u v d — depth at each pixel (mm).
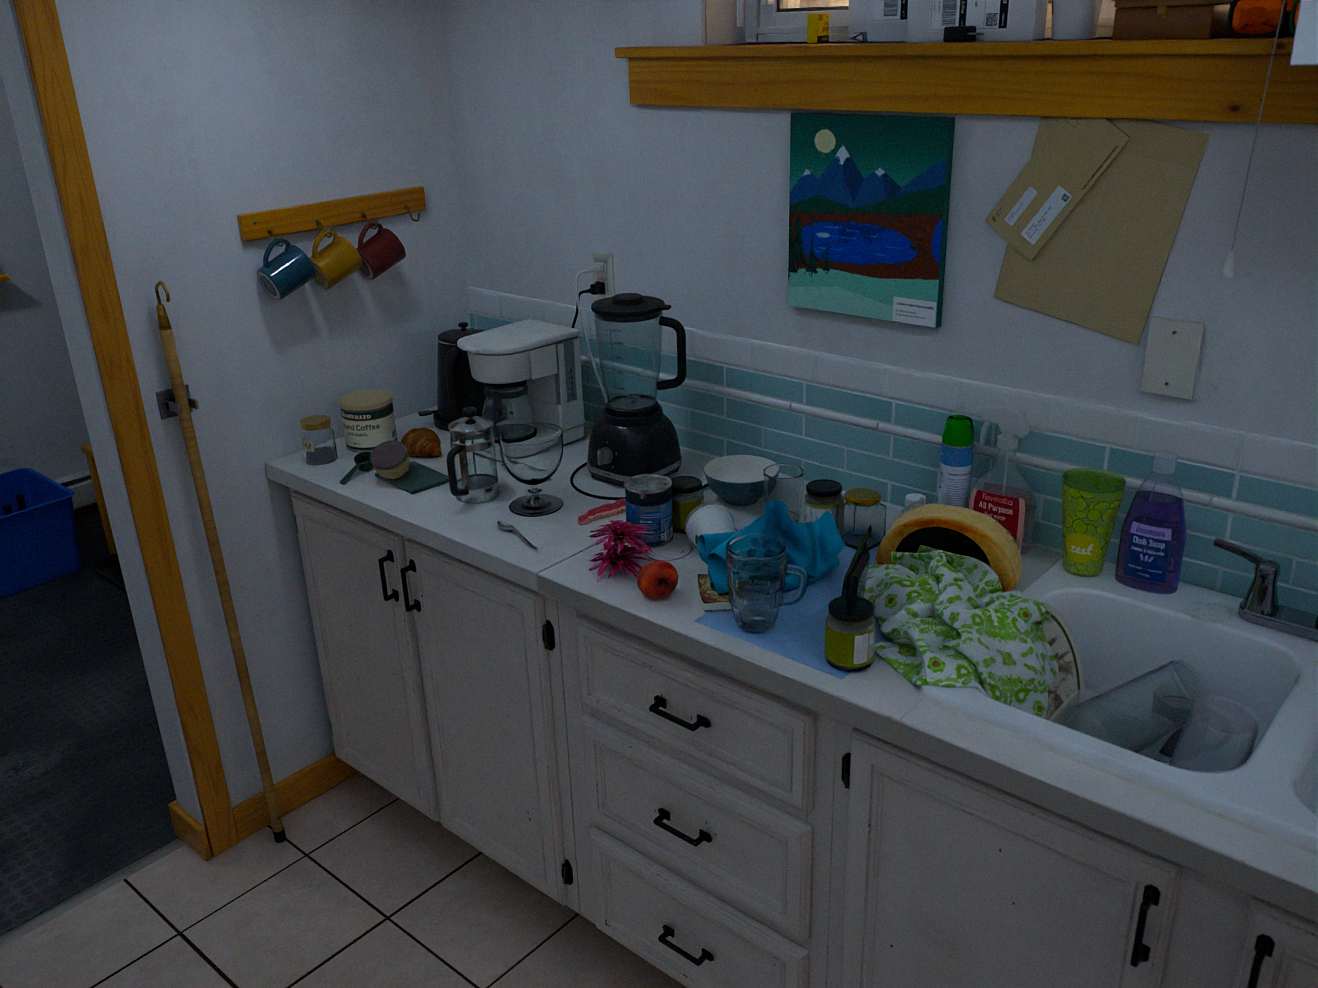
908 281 2005
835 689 1607
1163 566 1771
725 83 2132
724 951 2010
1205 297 1704
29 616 3804
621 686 1968
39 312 4307
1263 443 1704
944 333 2013
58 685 3392
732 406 2386
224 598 2466
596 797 2111
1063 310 1850
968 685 1565
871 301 2068
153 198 2211
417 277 2735
